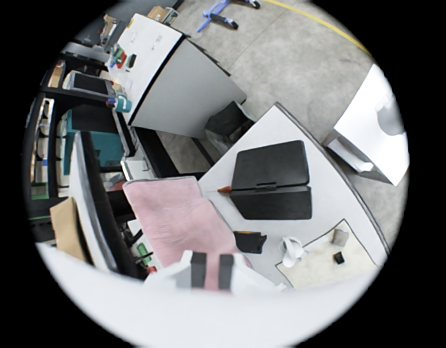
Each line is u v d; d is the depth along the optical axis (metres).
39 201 0.305
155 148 1.093
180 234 0.235
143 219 0.210
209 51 1.580
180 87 0.854
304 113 1.101
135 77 0.797
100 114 0.951
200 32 1.648
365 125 0.467
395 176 0.395
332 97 0.963
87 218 0.156
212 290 0.193
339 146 0.860
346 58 0.838
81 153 0.178
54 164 0.605
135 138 1.035
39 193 0.367
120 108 0.750
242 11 1.301
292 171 0.413
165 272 0.064
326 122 1.011
